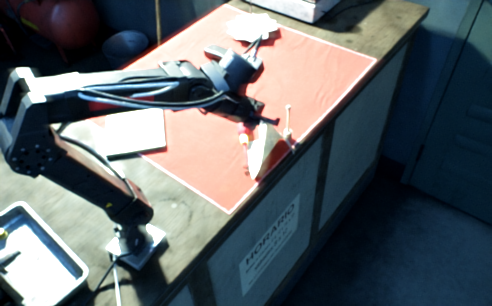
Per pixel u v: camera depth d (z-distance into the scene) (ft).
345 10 4.835
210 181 3.207
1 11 9.725
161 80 1.984
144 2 8.506
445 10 4.824
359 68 4.076
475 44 4.853
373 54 4.226
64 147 1.967
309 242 5.452
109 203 2.344
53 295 2.656
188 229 2.929
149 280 2.688
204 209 3.037
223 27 4.727
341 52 4.274
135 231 2.560
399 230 6.340
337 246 6.204
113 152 3.418
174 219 2.992
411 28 4.532
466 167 5.957
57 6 8.522
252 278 4.189
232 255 3.483
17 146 1.754
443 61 5.204
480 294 5.649
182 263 2.755
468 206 6.369
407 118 6.067
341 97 3.799
